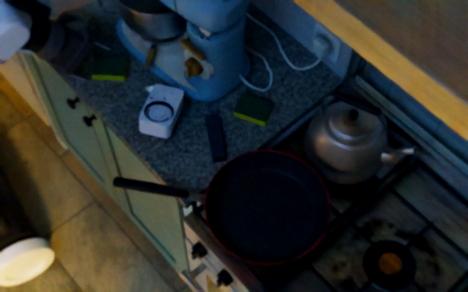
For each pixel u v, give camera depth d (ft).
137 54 5.397
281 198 4.834
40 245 7.207
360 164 4.721
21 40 4.545
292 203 4.815
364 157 4.701
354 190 5.043
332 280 4.680
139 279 7.586
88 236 7.848
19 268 7.311
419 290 4.516
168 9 5.535
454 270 4.727
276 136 5.191
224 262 4.739
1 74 9.039
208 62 4.880
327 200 4.685
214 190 4.772
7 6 4.547
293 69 5.466
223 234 4.681
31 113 8.730
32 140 8.512
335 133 4.666
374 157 4.745
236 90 5.353
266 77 5.422
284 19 5.572
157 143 5.092
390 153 4.782
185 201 4.844
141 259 7.709
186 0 4.455
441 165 4.919
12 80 8.241
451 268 4.734
